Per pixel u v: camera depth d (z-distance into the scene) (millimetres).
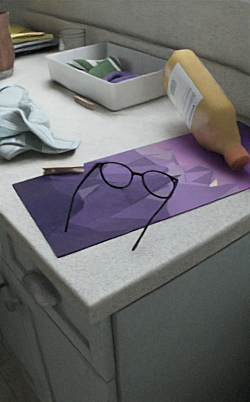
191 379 829
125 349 624
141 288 577
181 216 673
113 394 689
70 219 671
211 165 790
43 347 958
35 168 805
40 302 695
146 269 581
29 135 848
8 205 711
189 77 806
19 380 1440
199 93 783
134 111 1001
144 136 896
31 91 1134
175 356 735
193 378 832
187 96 811
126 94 992
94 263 593
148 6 1110
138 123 948
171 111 996
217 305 742
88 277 572
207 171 773
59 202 709
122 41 1206
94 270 582
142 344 647
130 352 637
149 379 717
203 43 1013
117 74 1069
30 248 632
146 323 626
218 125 760
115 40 1230
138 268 583
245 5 874
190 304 680
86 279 569
